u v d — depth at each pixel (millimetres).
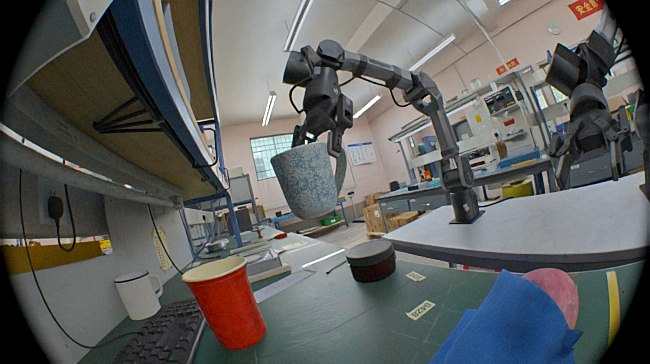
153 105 157
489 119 2841
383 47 3045
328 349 146
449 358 63
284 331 191
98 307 121
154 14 72
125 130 165
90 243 245
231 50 2238
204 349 148
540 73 678
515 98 826
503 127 1125
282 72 3194
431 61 3693
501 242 240
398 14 1887
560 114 693
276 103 4259
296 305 258
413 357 104
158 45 95
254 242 1038
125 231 312
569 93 104
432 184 1631
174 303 251
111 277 198
